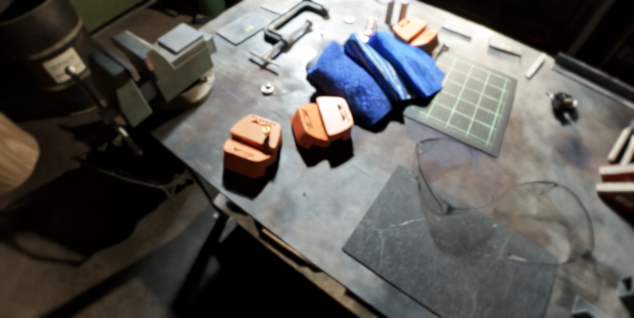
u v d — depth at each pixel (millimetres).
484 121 709
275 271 1347
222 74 803
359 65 731
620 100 755
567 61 810
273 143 621
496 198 597
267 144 620
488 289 496
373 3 1004
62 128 1816
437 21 949
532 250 532
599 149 665
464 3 2111
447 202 591
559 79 804
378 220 571
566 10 2037
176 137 685
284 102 745
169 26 2425
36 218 1463
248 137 632
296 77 795
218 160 650
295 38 890
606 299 475
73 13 1583
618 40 1668
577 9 1983
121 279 1308
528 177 624
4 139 1469
